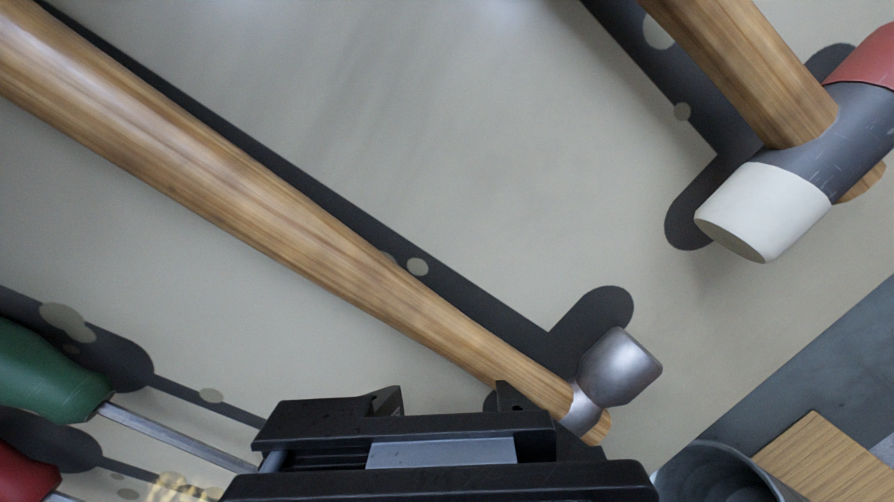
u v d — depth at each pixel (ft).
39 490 0.549
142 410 0.610
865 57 0.418
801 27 0.502
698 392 0.749
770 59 0.388
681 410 0.763
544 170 0.536
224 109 0.458
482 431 0.316
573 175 0.544
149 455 0.647
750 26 0.376
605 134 0.526
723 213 0.458
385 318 0.477
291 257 0.430
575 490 0.260
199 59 0.436
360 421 0.340
